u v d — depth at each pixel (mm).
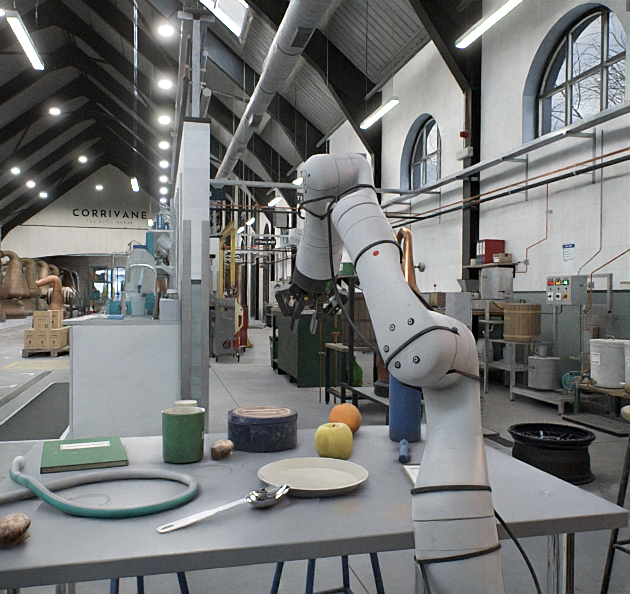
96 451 1196
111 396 3745
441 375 709
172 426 1147
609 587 2259
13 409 5670
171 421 1147
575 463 3515
